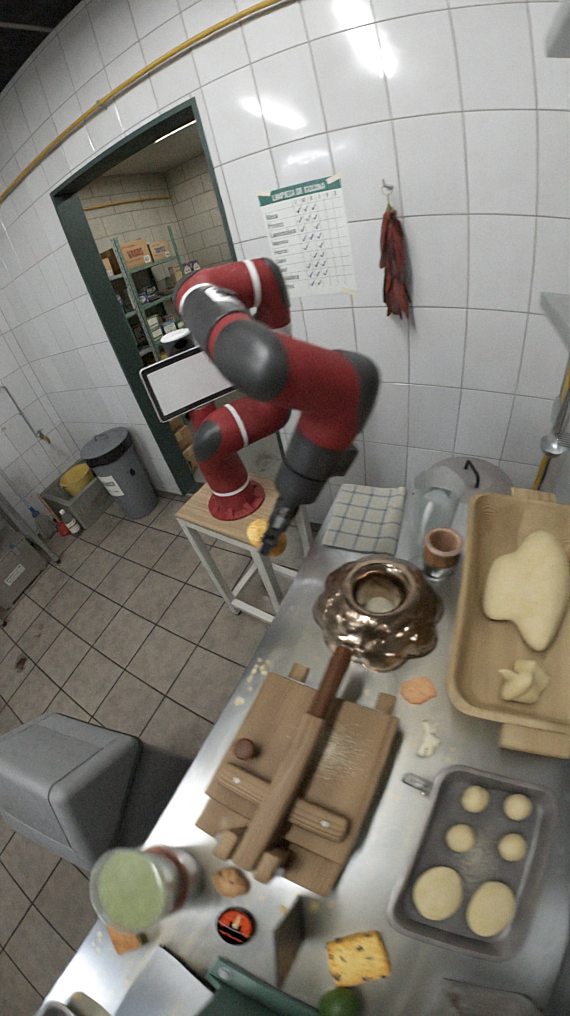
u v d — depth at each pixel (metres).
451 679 0.455
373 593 0.691
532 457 1.173
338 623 0.610
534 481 1.235
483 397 1.121
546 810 0.336
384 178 0.760
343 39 0.482
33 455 2.501
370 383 0.403
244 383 0.367
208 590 1.893
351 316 1.143
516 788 0.372
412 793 0.424
